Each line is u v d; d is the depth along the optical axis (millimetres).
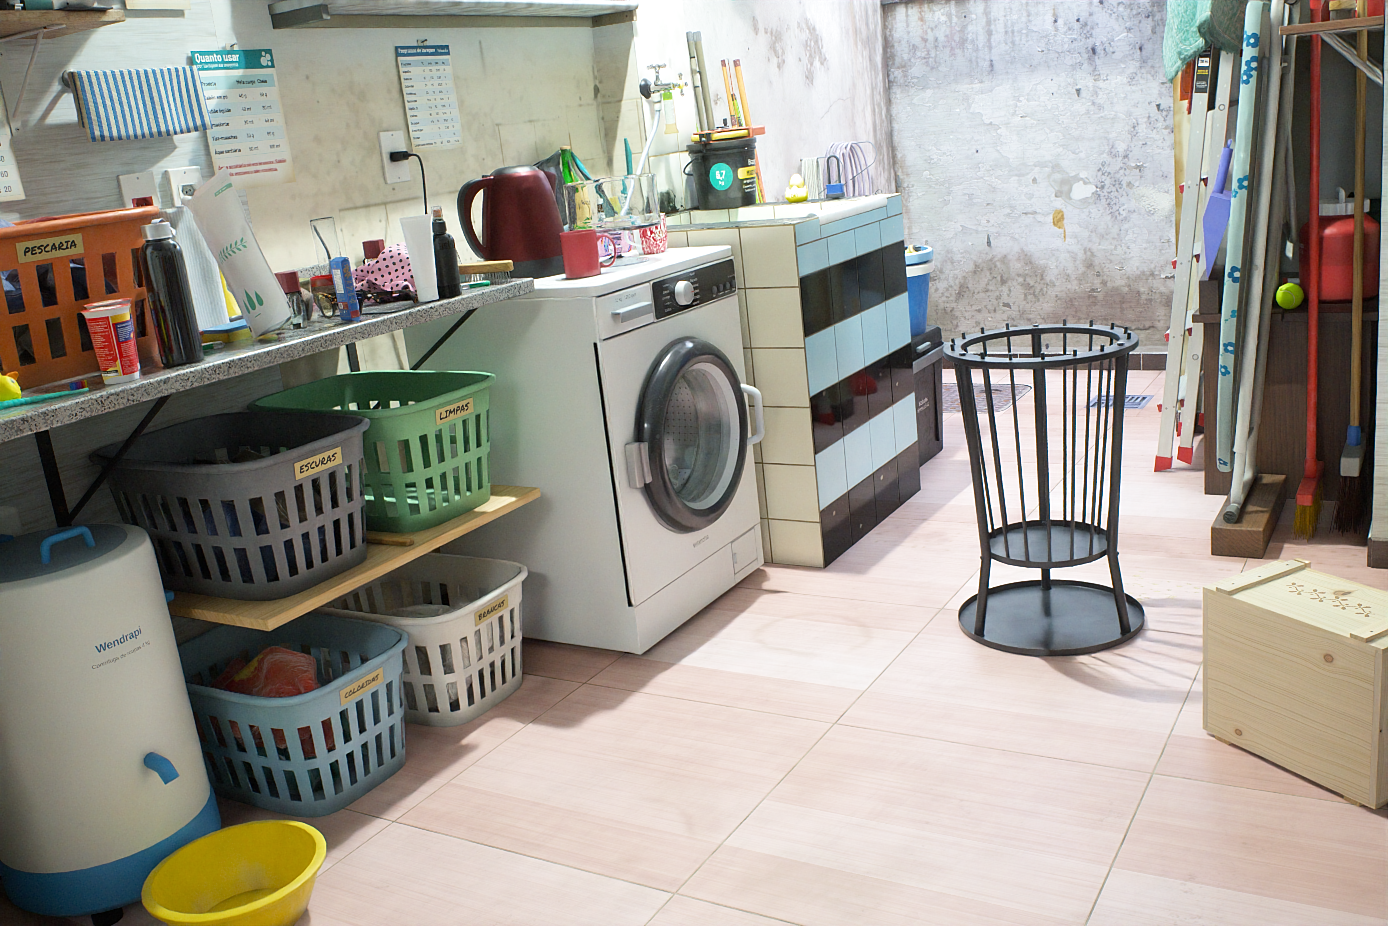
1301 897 1805
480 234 3300
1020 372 5283
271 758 2314
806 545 3321
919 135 5273
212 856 2116
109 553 2015
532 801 2317
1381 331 2773
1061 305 5173
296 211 2780
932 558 3298
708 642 2932
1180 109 3893
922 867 1986
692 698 2658
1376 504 2877
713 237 3203
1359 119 2961
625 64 3651
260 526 2286
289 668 2407
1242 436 3065
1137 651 2638
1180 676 2508
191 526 2363
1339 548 3052
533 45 3451
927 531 3504
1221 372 3048
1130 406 4563
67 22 2084
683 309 2944
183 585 2320
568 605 2933
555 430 2806
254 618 2153
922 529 3525
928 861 1999
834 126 4855
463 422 2751
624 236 3090
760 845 2097
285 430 2503
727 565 3186
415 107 3069
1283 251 3858
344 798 2362
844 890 1950
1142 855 1949
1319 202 3307
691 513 2932
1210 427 3484
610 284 2693
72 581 1934
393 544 2463
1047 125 5001
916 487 3839
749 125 4203
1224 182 3329
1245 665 2159
